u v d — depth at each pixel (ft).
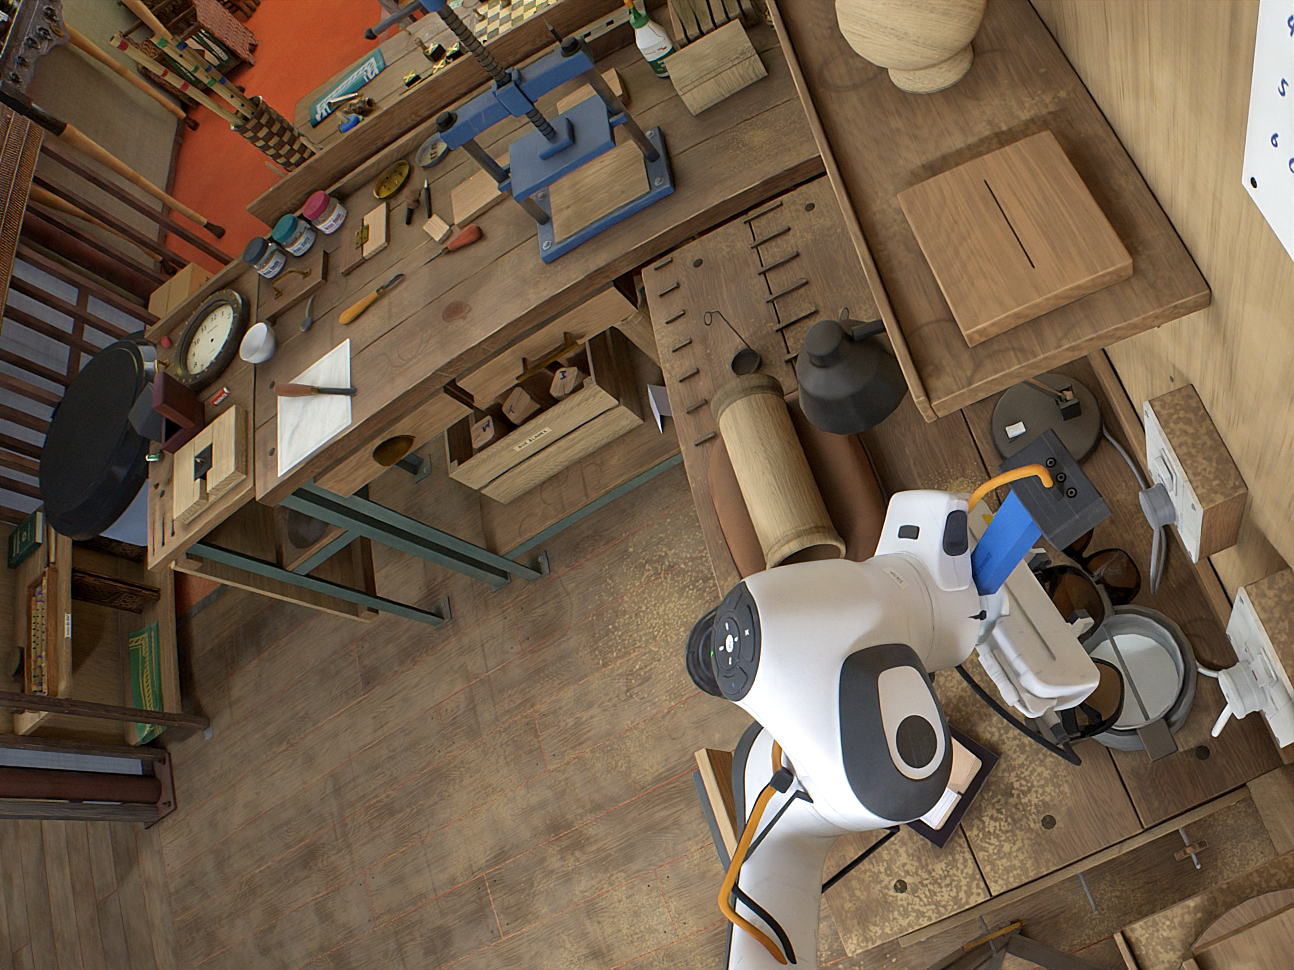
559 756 5.854
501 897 5.655
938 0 1.548
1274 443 1.810
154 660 5.683
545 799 5.794
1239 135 1.199
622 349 5.712
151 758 5.755
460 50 4.238
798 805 1.657
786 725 1.528
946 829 3.163
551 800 5.792
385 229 3.780
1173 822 3.451
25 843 5.762
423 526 4.777
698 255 3.722
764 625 1.462
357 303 3.654
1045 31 1.872
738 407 3.062
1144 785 3.220
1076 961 5.113
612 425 5.552
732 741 5.853
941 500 1.825
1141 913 5.598
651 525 6.177
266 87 7.709
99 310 6.149
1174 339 2.229
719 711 5.895
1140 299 1.709
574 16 4.054
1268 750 3.235
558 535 6.189
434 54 4.264
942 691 3.298
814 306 3.636
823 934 5.598
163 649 5.723
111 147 6.423
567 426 5.286
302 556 4.438
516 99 2.913
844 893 3.163
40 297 4.772
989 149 1.797
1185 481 2.212
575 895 5.657
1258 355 1.638
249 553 4.322
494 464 5.180
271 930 5.597
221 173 7.424
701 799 3.256
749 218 3.728
